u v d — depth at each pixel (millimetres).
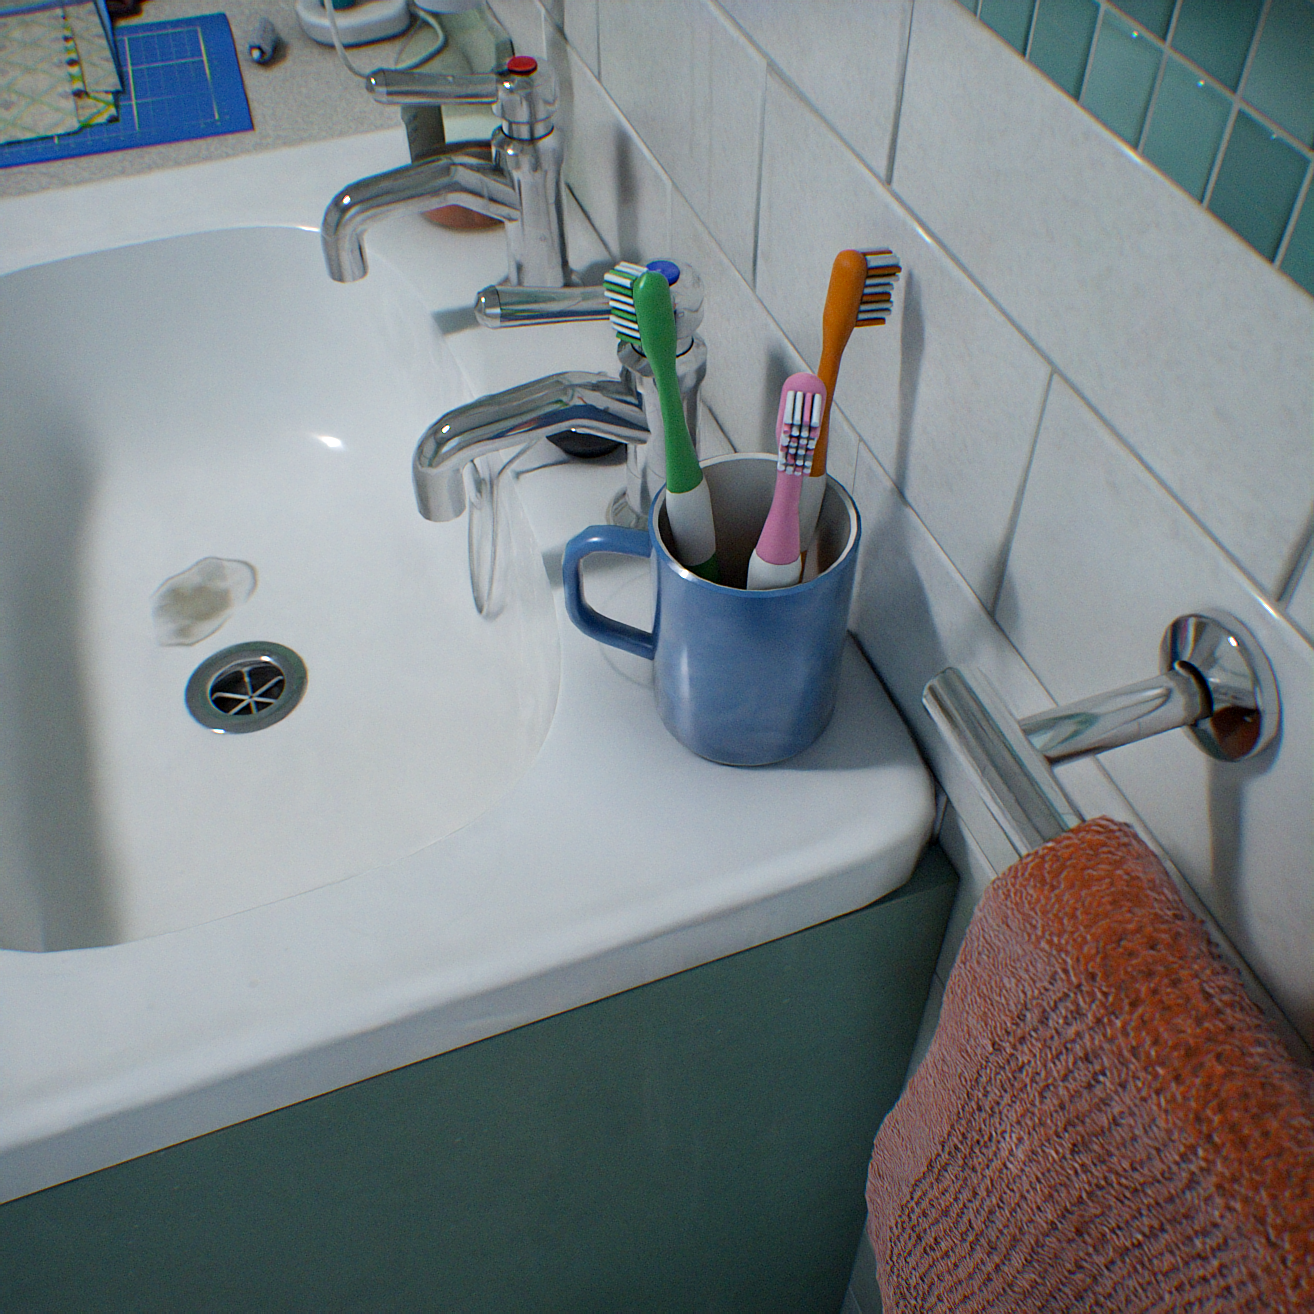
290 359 868
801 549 514
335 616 792
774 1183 722
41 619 787
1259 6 284
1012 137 379
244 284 838
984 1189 372
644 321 440
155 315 834
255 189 837
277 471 869
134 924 656
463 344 733
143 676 763
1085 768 435
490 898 505
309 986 481
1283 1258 253
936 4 398
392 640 779
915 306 459
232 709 762
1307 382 299
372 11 965
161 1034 470
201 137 887
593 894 505
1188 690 344
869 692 562
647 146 677
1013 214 389
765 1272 826
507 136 709
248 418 876
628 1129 606
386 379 845
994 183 394
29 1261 499
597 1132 597
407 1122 528
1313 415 300
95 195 828
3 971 488
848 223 490
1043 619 434
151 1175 487
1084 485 392
